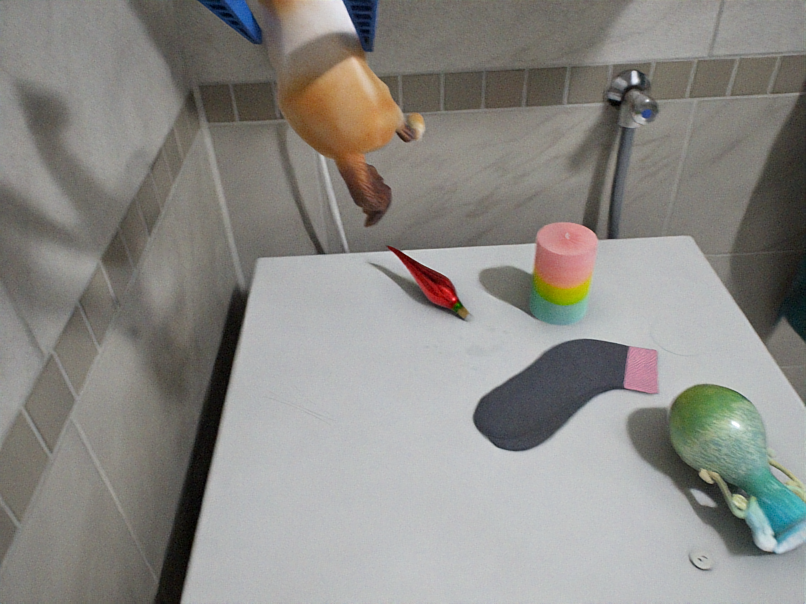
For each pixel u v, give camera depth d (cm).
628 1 79.7
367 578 55.5
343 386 72.6
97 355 53.8
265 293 85.8
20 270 43.3
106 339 55.6
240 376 74.4
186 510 73.1
